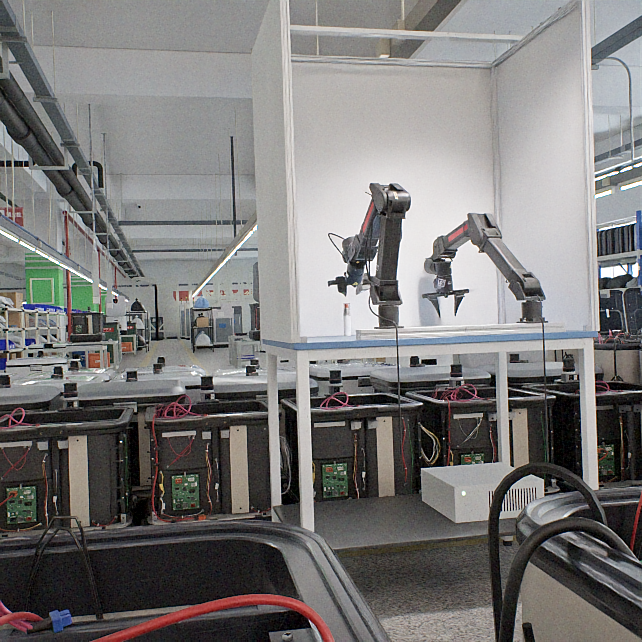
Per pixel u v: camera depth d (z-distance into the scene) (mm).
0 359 11215
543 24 2540
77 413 3239
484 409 3088
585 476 2328
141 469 3483
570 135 2426
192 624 526
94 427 2780
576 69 2381
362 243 2315
